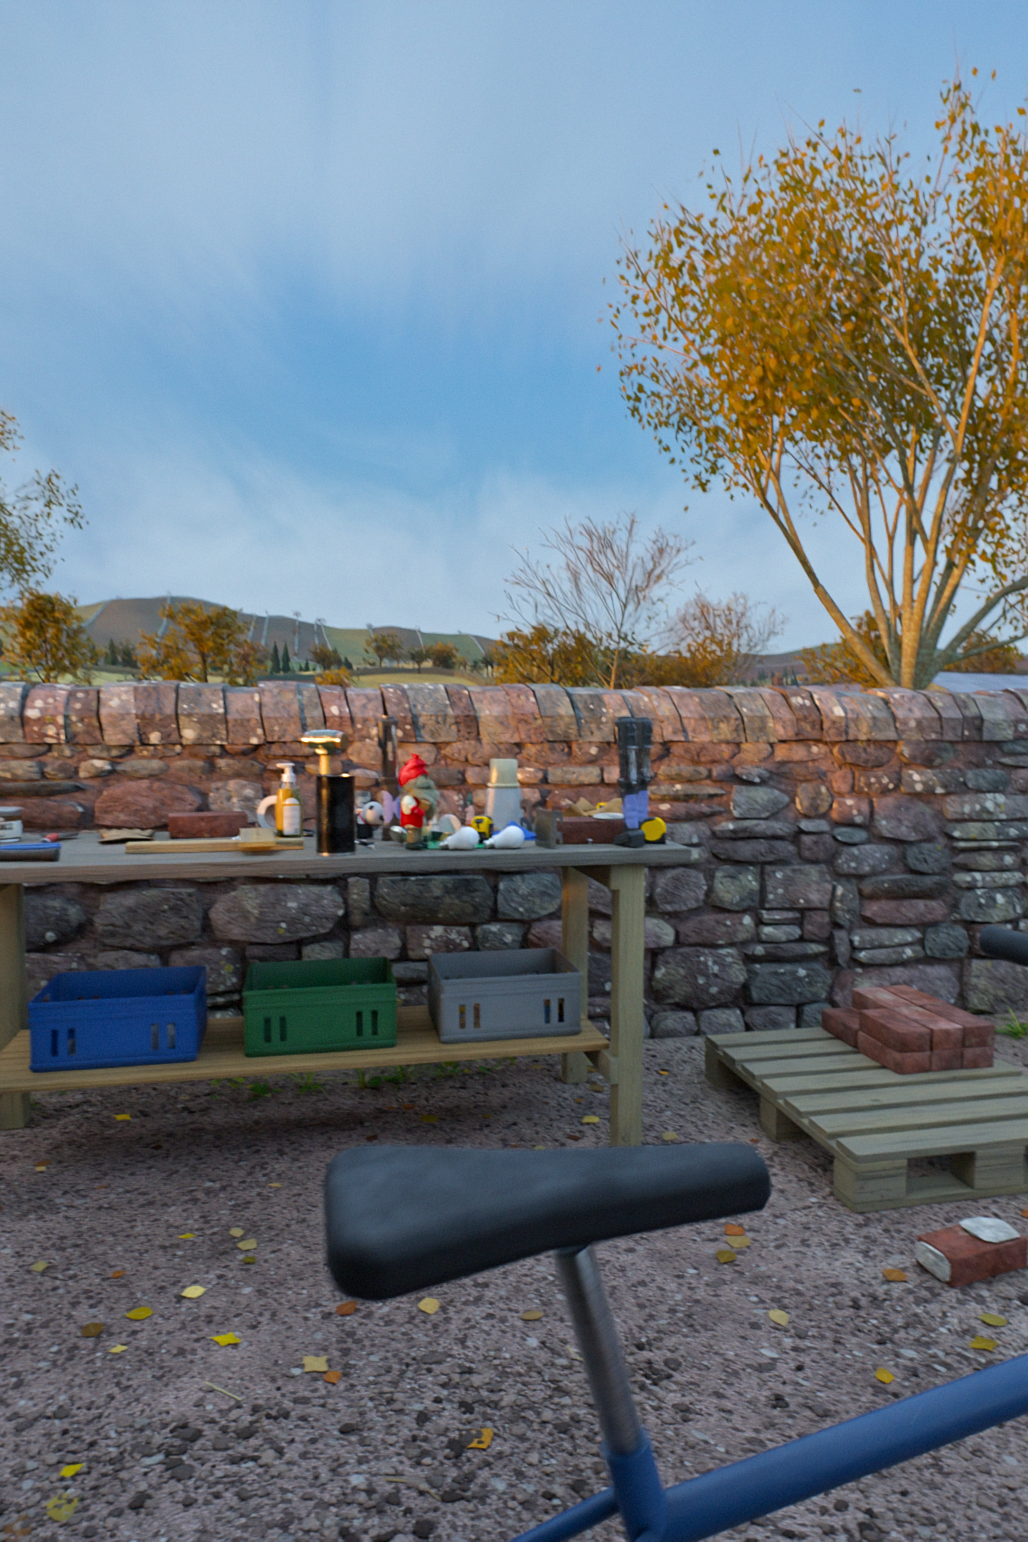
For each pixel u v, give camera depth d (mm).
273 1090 3008
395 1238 484
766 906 3693
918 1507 1463
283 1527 1424
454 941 3421
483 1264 503
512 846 2547
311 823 3347
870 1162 2329
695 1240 2208
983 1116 2545
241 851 2503
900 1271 2077
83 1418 1645
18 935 2767
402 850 2527
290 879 3344
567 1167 555
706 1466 1538
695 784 3639
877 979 3795
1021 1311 1947
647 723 2730
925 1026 2887
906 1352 1820
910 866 3824
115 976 2747
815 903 3729
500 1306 1959
